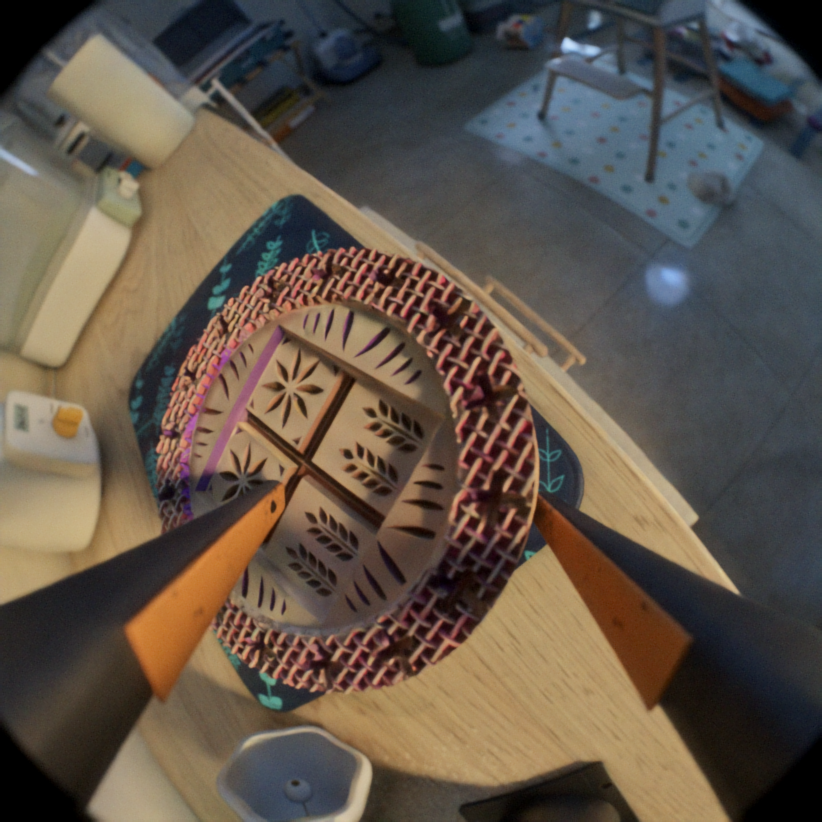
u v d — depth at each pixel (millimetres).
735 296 828
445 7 1123
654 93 706
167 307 275
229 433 107
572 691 124
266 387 107
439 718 139
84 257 289
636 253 962
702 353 846
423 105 1412
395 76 1559
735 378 798
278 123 1637
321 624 81
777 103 712
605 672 122
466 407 80
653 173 946
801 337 724
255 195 265
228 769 113
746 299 813
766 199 810
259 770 131
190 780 176
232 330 110
